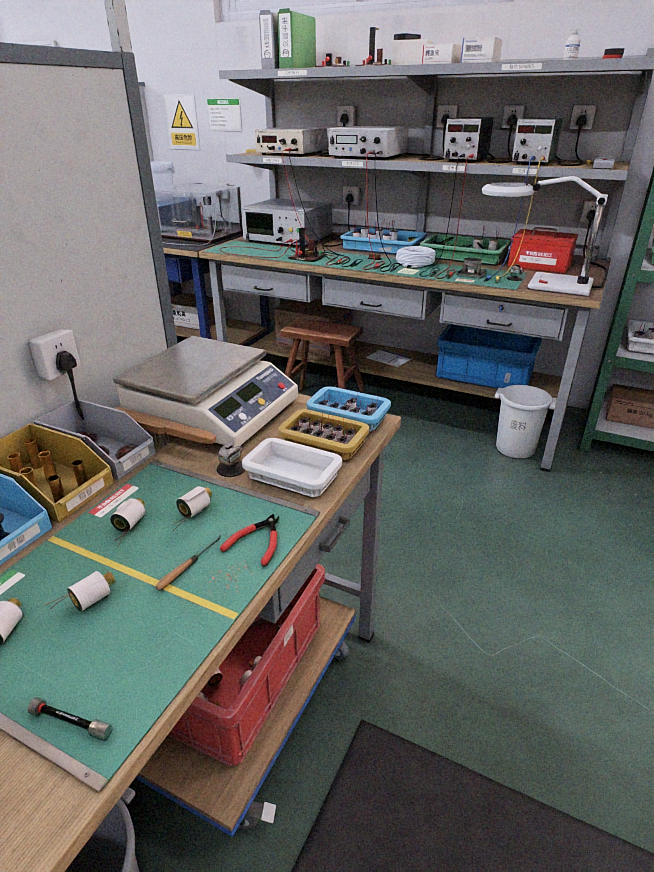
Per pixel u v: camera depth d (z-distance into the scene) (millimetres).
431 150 2651
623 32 2189
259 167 2927
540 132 2154
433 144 2642
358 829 1254
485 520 2175
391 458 2553
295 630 1379
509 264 2423
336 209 3003
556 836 1240
